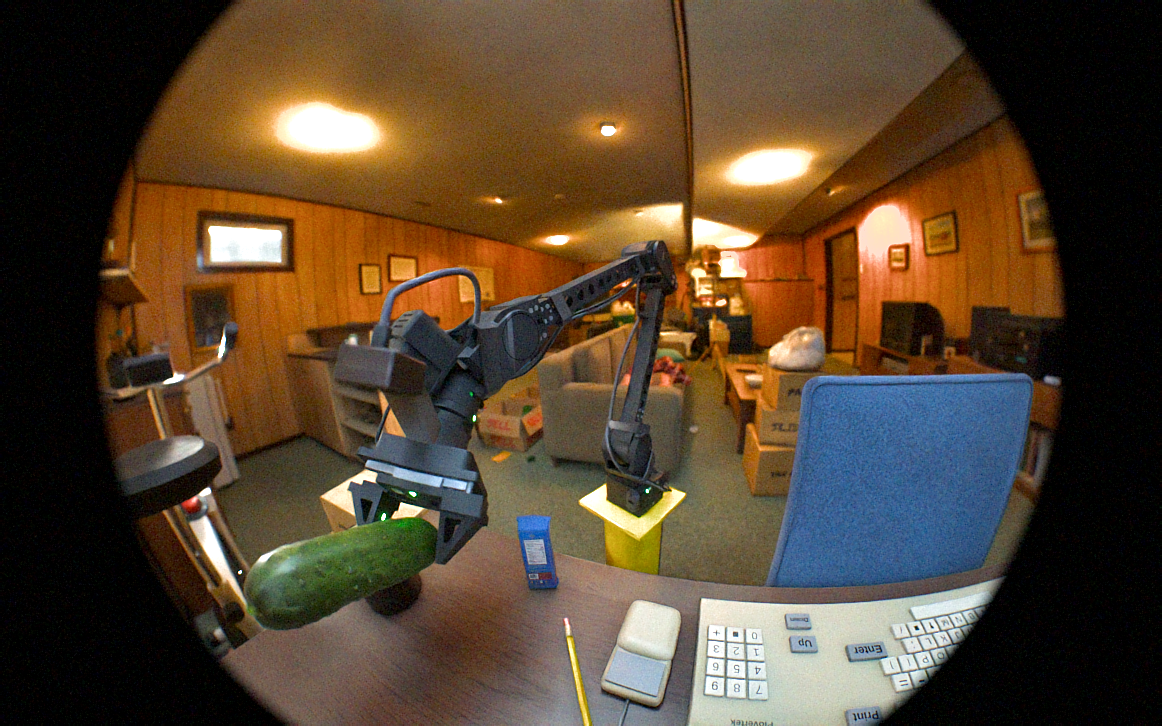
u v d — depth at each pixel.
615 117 1.744
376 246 3.015
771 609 0.213
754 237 4.397
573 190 3.136
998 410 0.201
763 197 2.483
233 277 1.612
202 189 1.248
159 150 0.687
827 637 0.160
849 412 0.312
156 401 0.327
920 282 1.958
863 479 0.299
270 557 0.094
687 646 0.204
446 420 0.236
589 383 1.764
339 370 0.140
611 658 0.191
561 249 6.833
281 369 2.039
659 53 1.129
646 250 0.530
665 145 2.136
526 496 1.559
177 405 0.556
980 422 0.214
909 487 0.269
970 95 0.681
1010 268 0.911
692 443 2.042
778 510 1.199
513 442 2.103
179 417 0.557
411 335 0.219
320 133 1.225
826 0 0.461
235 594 0.274
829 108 1.017
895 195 2.140
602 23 0.945
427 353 0.231
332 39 0.725
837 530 0.316
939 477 0.245
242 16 0.397
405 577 0.151
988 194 0.985
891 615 0.149
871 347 2.295
